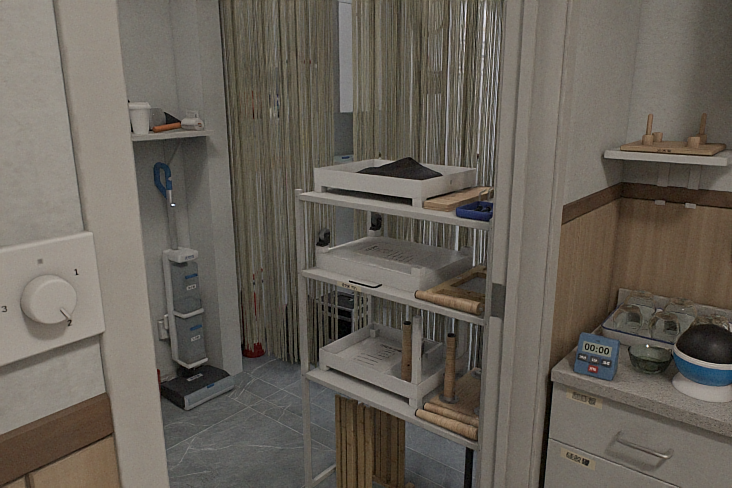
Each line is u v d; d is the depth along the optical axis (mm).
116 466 521
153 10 2598
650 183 1518
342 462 2046
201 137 2703
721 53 1363
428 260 1738
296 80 2451
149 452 538
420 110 2115
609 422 1244
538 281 1255
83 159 448
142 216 2721
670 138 1467
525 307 1288
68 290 437
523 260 1268
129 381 510
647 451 1168
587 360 1257
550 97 1157
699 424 1114
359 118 2297
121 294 491
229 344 2994
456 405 1673
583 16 1177
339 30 3202
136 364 513
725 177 1409
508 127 1226
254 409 2729
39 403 463
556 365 1302
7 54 406
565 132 1179
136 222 490
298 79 2443
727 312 1447
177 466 2325
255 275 2914
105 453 511
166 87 2707
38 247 431
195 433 2544
